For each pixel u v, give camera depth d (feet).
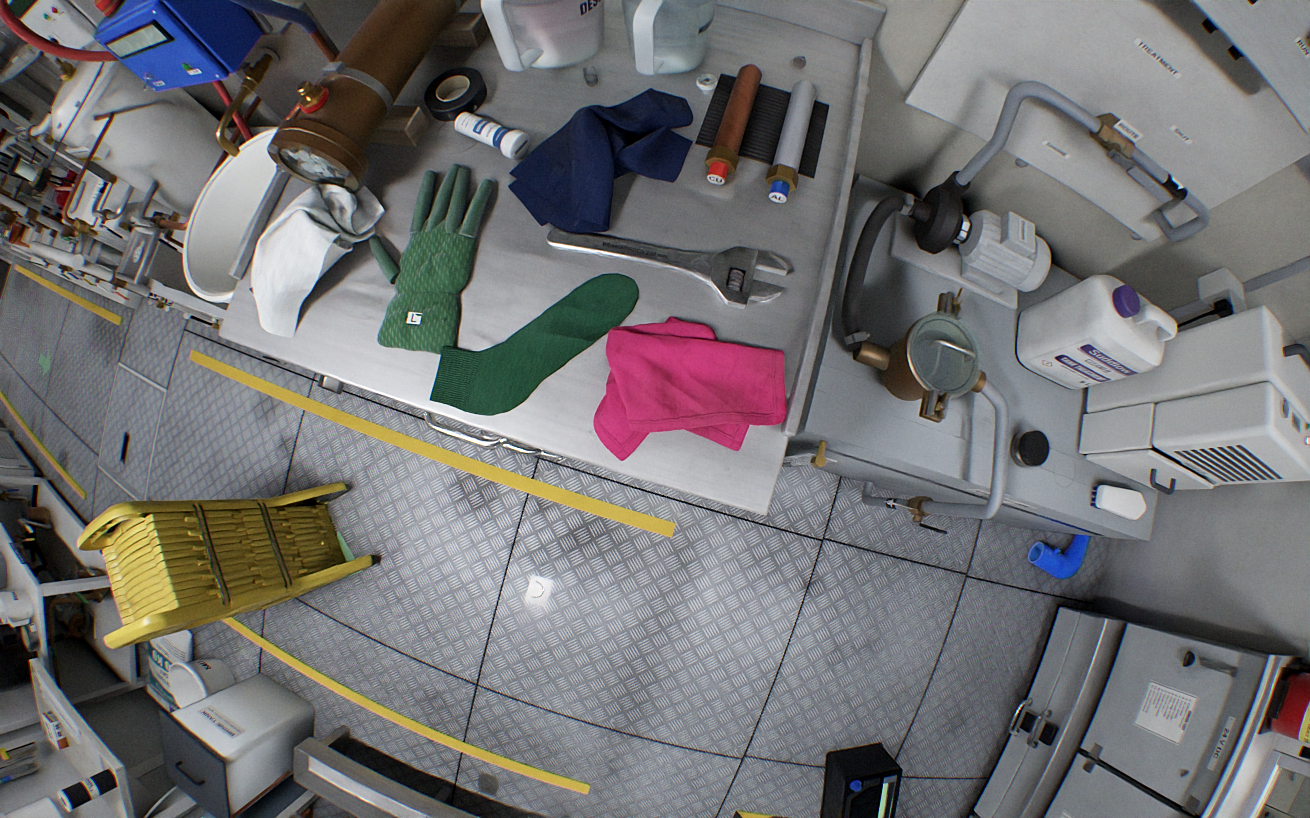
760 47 1.850
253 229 1.691
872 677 4.402
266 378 4.671
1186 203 1.415
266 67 1.778
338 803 3.421
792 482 4.598
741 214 1.757
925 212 2.459
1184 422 1.737
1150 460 2.082
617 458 1.667
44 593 2.577
